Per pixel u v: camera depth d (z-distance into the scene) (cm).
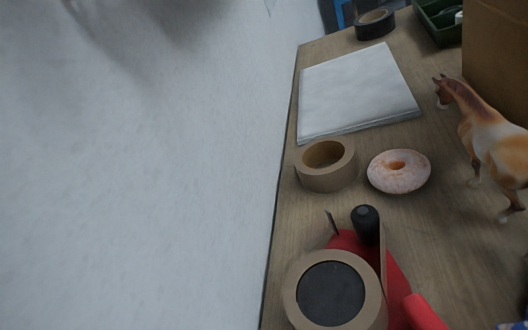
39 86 21.9
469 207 44.4
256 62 68.6
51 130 22.0
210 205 38.9
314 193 57.4
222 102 48.3
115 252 24.7
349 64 88.0
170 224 31.3
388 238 45.3
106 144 26.0
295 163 58.3
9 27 21.1
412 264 41.4
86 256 22.4
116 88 28.4
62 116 22.9
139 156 29.2
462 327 34.6
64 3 25.3
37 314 19.0
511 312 34.4
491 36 51.4
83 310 21.5
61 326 20.1
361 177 56.1
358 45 98.4
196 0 47.2
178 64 38.8
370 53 88.1
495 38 50.4
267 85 73.1
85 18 26.9
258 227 51.5
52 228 20.7
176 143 34.9
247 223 47.8
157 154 31.6
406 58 81.3
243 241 45.4
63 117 23.0
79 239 22.2
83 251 22.3
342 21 237.0
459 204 45.3
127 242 26.0
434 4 90.0
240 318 40.4
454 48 76.3
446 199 46.6
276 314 43.1
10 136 19.6
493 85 54.3
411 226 45.4
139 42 32.7
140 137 29.9
